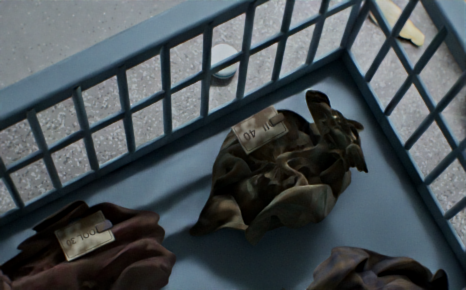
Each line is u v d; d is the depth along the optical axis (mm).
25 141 1234
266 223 1179
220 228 1186
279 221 1216
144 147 1209
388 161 1253
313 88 1264
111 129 1244
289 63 1273
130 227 1124
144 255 1120
